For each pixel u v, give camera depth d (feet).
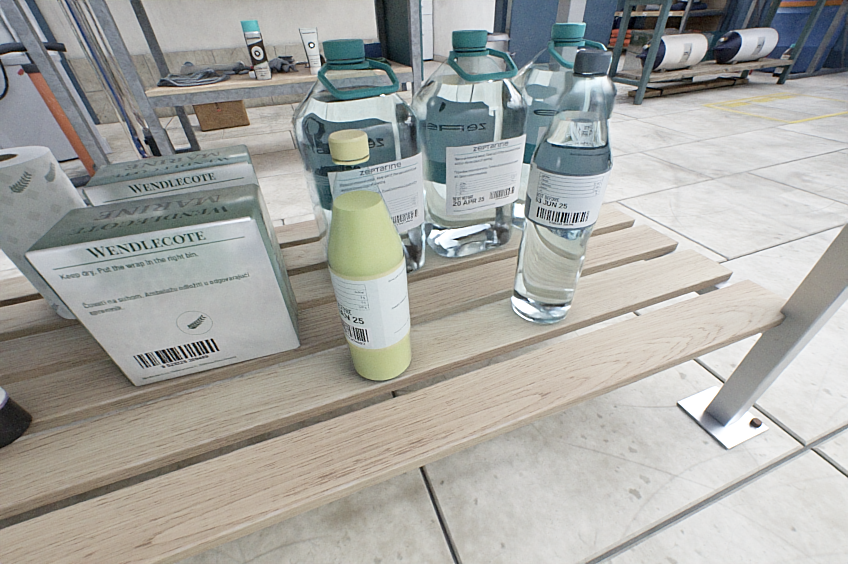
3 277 3.705
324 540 1.758
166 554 1.029
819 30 10.303
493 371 1.496
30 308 1.944
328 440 1.282
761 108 7.936
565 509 1.824
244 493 1.151
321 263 2.204
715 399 2.123
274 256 1.482
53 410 1.425
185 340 1.429
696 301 1.791
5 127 6.071
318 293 1.955
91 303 1.236
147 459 1.253
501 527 1.771
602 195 1.332
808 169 5.151
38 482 1.203
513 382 1.449
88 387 1.508
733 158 5.603
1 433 1.277
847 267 1.455
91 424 1.369
